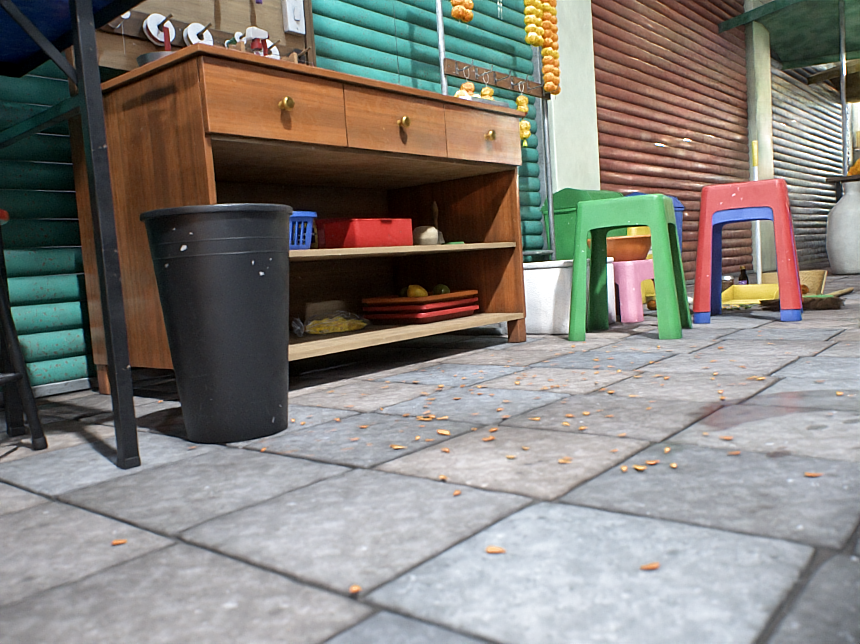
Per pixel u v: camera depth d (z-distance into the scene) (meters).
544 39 3.241
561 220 3.581
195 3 2.170
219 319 1.231
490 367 1.953
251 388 1.265
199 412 1.266
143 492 1.006
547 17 3.232
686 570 0.640
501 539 0.742
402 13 3.101
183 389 1.279
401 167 2.205
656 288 2.294
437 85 3.280
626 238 2.930
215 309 1.228
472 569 0.674
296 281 2.478
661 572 0.640
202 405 1.260
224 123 1.562
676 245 2.546
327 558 0.725
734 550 0.675
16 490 1.059
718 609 0.568
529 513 0.812
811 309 2.935
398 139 1.982
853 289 3.681
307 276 2.515
